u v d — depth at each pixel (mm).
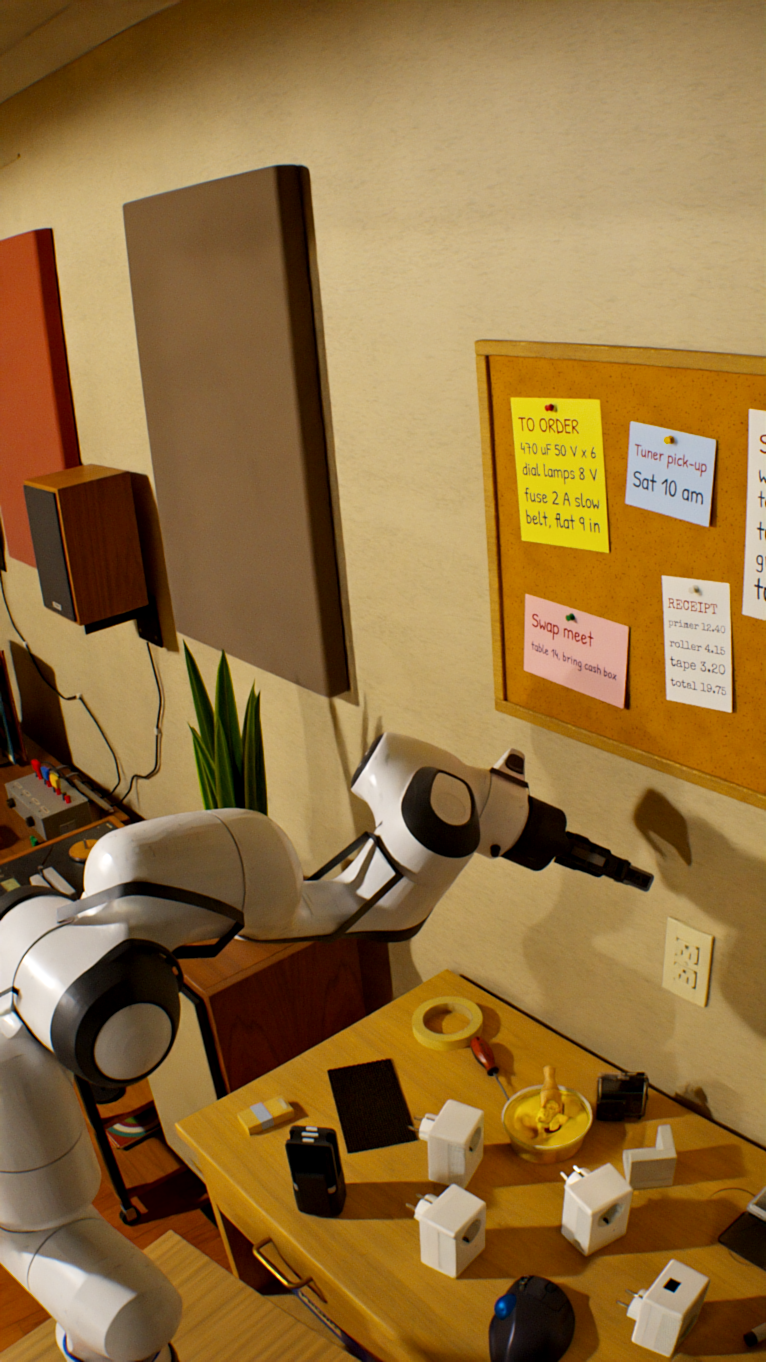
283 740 1890
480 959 1616
